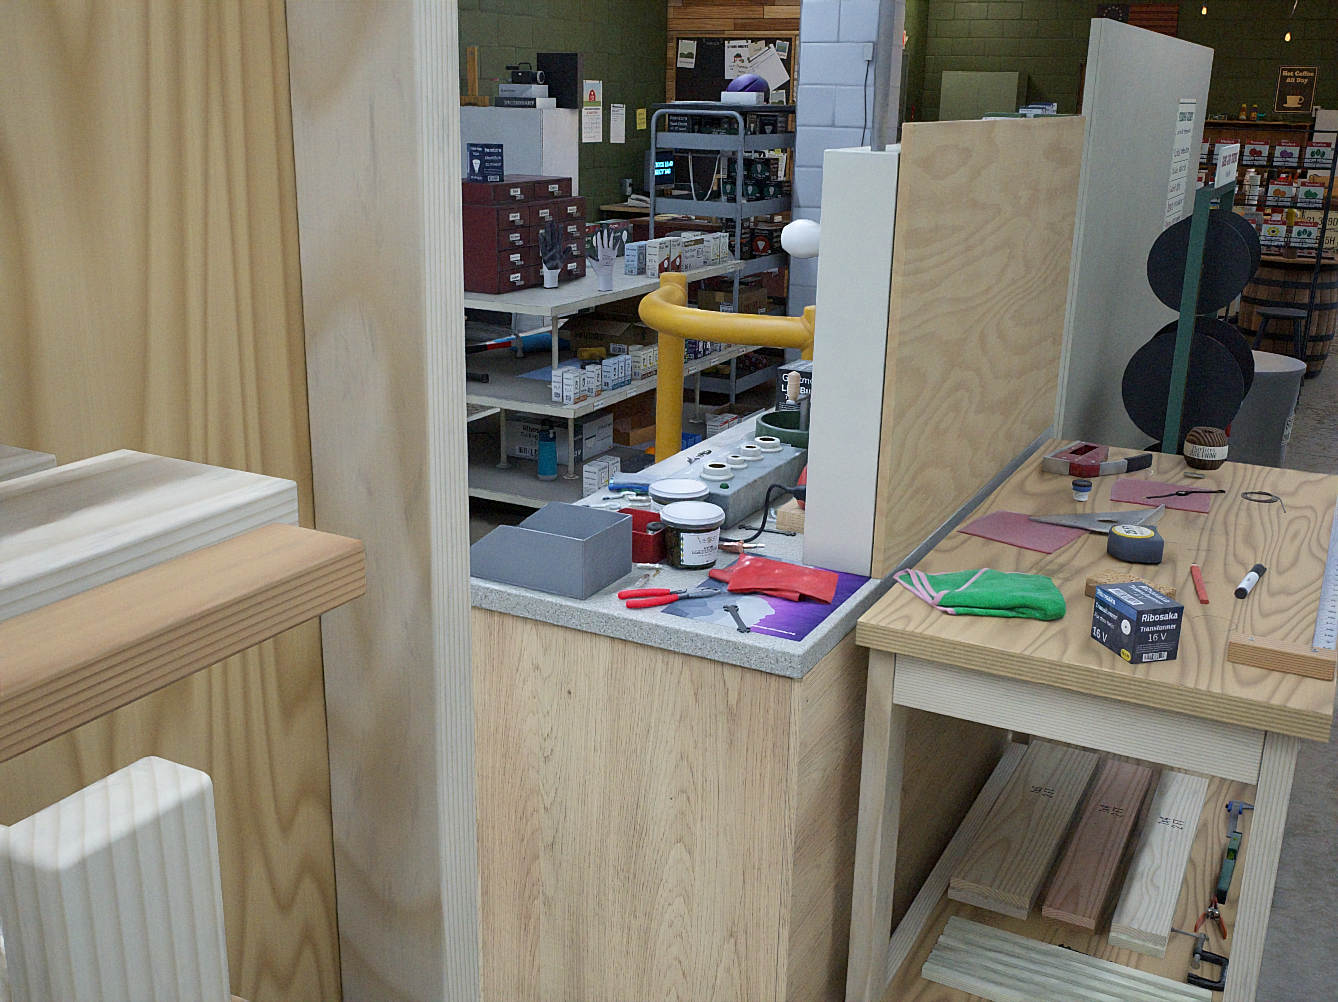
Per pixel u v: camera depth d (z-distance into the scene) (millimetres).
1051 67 15865
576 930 2080
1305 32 14594
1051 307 2828
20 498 469
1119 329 4583
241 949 820
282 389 778
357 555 432
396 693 822
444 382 766
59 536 431
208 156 704
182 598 382
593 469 4942
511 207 5036
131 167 662
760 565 2026
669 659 1875
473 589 1992
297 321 781
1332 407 7447
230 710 781
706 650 1831
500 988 2187
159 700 731
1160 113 4659
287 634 814
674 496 2156
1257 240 4134
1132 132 4226
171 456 712
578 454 5448
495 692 2035
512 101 8309
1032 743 2899
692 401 7251
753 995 1953
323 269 766
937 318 2089
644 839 1974
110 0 637
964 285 2199
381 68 714
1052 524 2315
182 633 371
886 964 2133
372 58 715
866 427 1988
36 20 604
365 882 876
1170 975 2204
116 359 671
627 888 2012
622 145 10363
